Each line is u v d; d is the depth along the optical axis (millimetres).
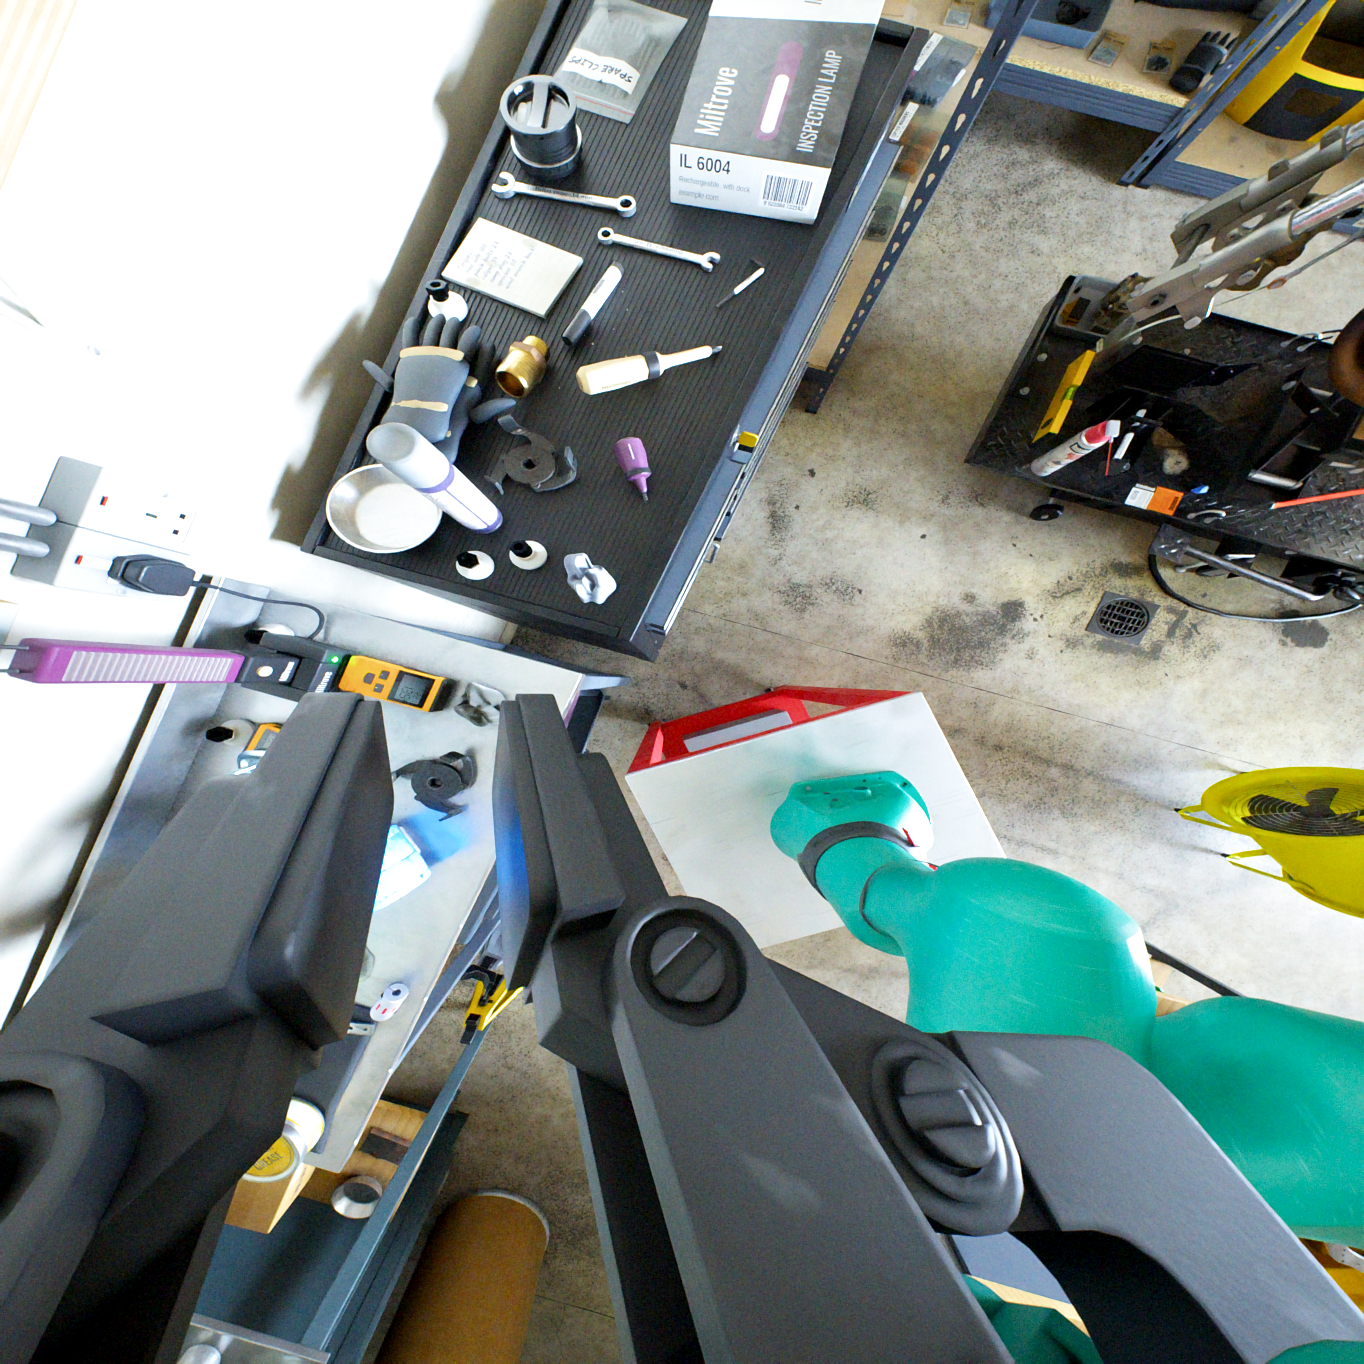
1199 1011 248
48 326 315
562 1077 1459
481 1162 1476
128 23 296
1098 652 1373
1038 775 1390
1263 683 1365
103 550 378
